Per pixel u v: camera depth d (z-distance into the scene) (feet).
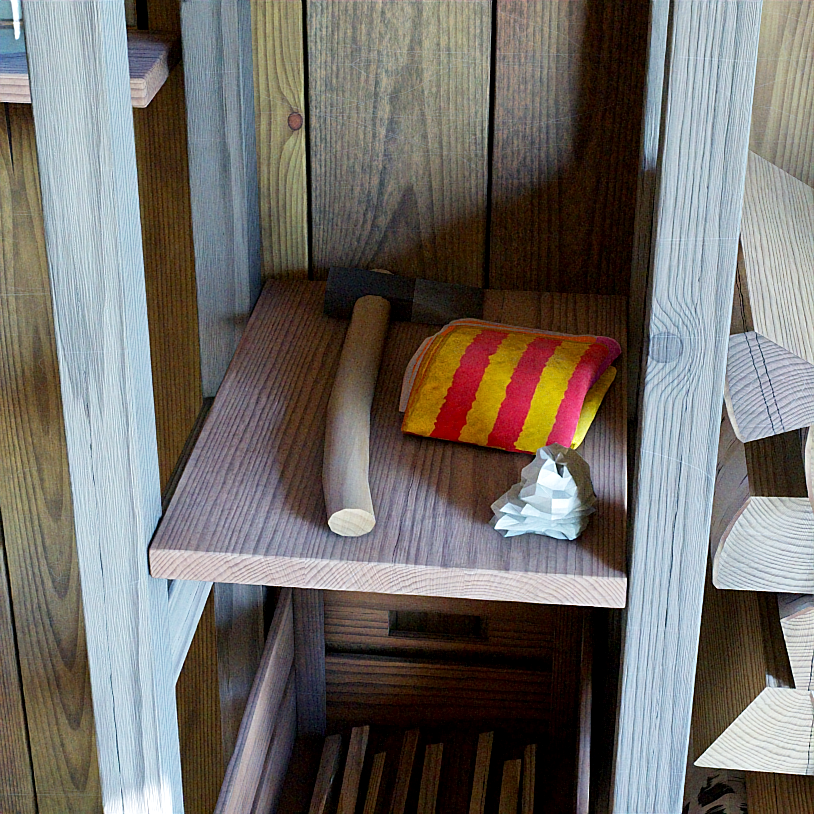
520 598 3.598
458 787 5.208
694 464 3.408
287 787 5.205
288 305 4.684
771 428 3.466
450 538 3.680
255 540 3.670
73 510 3.616
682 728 3.709
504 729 5.389
